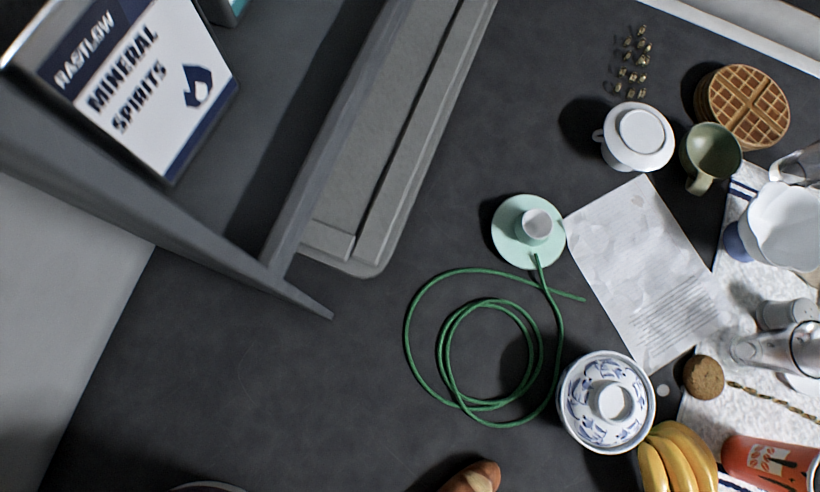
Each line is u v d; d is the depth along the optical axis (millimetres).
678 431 634
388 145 471
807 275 740
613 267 741
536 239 686
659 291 733
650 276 739
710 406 691
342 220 451
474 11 507
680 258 748
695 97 809
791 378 691
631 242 752
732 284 737
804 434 685
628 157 715
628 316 723
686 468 591
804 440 682
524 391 684
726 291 734
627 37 833
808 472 511
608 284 734
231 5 371
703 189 721
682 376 696
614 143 720
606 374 615
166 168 336
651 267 743
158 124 304
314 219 447
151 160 315
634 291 732
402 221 453
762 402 694
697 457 605
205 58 316
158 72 280
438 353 696
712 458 633
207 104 345
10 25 190
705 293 732
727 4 849
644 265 743
